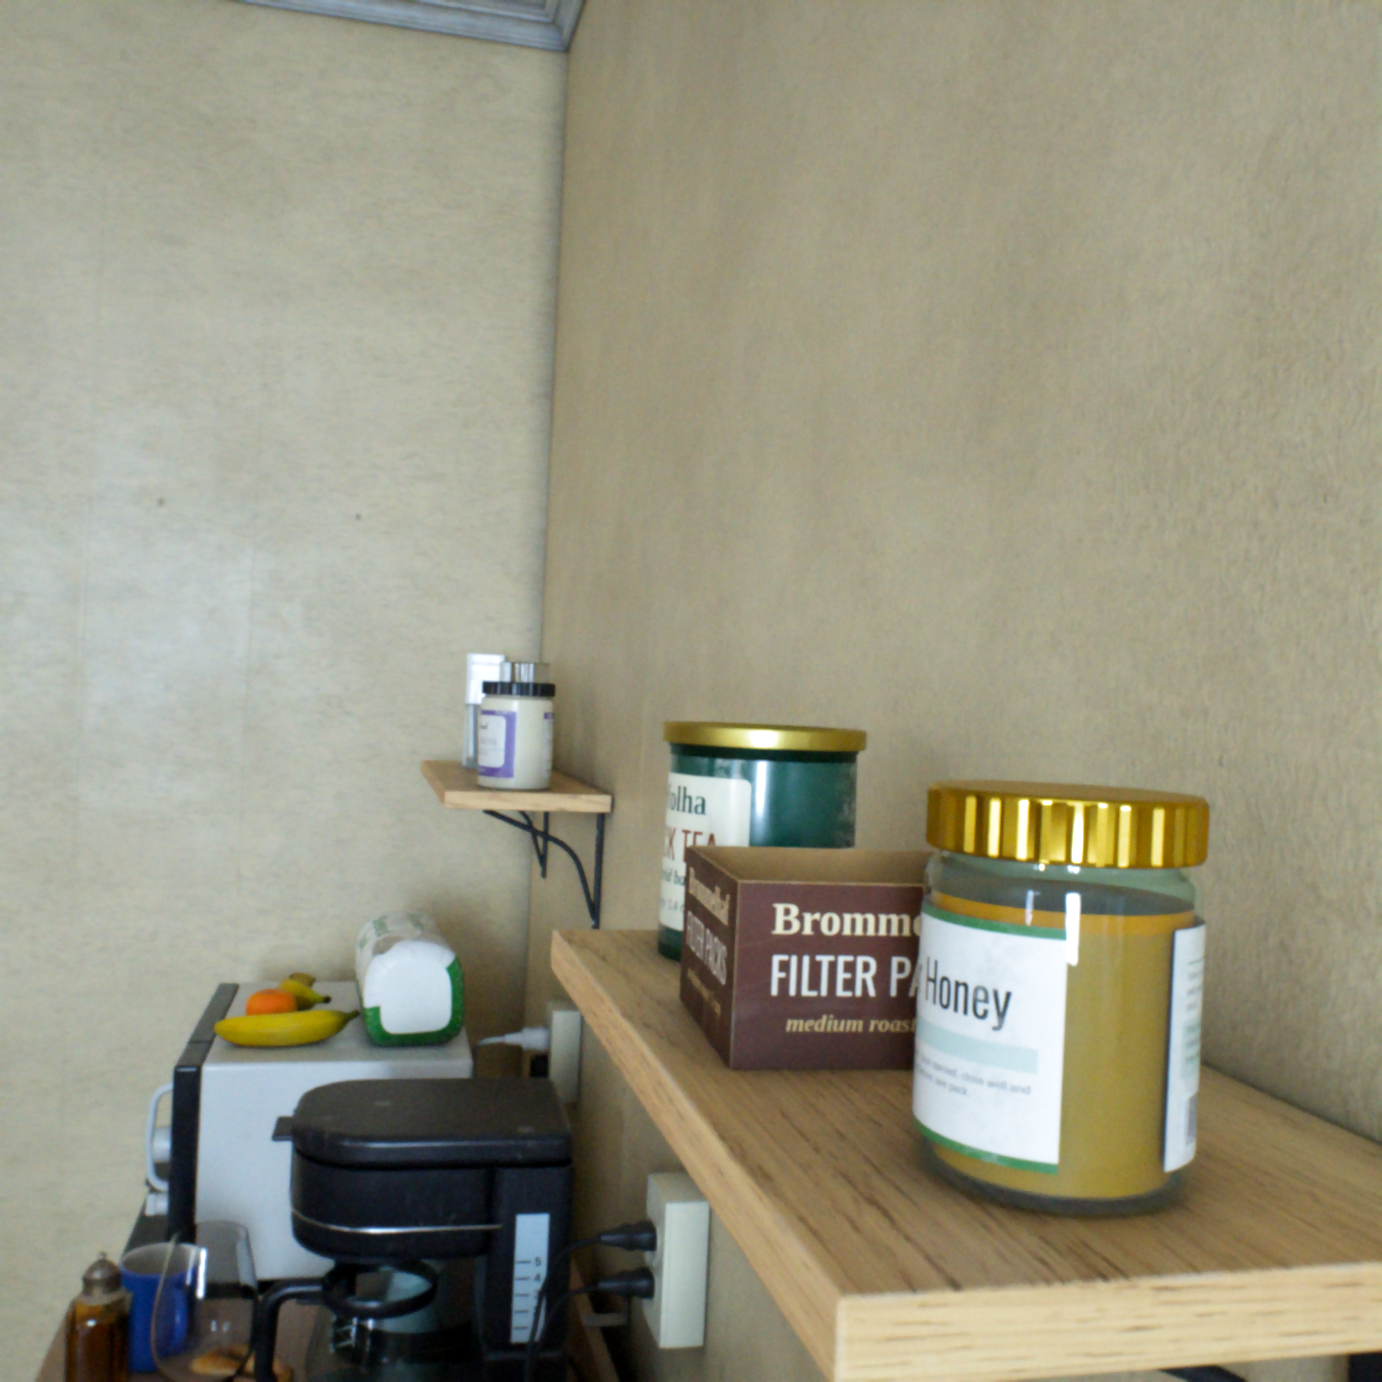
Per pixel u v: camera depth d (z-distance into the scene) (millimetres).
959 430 699
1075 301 588
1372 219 414
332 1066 1569
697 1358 1115
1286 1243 312
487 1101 1225
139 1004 2143
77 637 2117
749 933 438
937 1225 314
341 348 2207
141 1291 1318
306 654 2198
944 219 729
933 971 345
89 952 2126
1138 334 538
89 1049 2127
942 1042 340
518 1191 1137
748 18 1148
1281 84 459
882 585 794
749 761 596
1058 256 605
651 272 1504
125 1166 2140
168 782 2151
